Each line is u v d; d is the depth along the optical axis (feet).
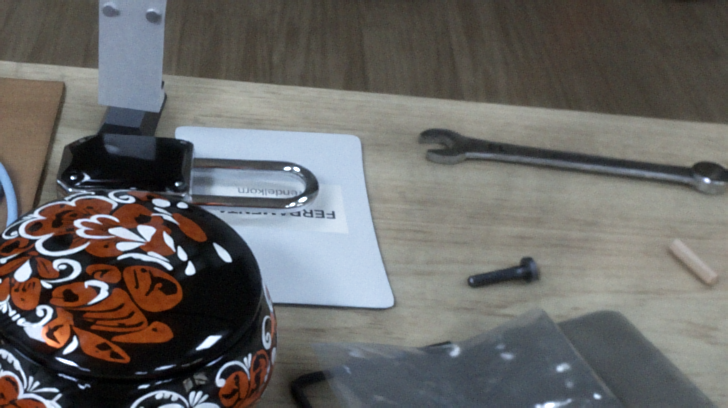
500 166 2.011
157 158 1.823
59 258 1.360
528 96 6.972
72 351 1.262
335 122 2.107
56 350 1.265
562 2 8.052
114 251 1.367
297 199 1.792
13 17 7.537
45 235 1.400
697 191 1.974
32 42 7.272
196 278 1.345
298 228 1.817
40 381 1.281
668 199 1.951
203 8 7.748
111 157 1.828
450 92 6.972
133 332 1.275
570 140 2.090
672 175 1.975
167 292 1.320
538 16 7.857
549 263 1.796
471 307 1.704
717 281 1.776
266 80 6.999
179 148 1.845
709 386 1.588
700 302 1.734
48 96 2.117
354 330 1.653
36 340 1.276
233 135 2.039
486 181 1.972
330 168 1.960
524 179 1.982
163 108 2.121
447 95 6.941
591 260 1.806
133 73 1.987
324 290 1.705
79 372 1.255
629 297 1.737
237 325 1.313
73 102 2.127
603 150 2.067
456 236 1.843
